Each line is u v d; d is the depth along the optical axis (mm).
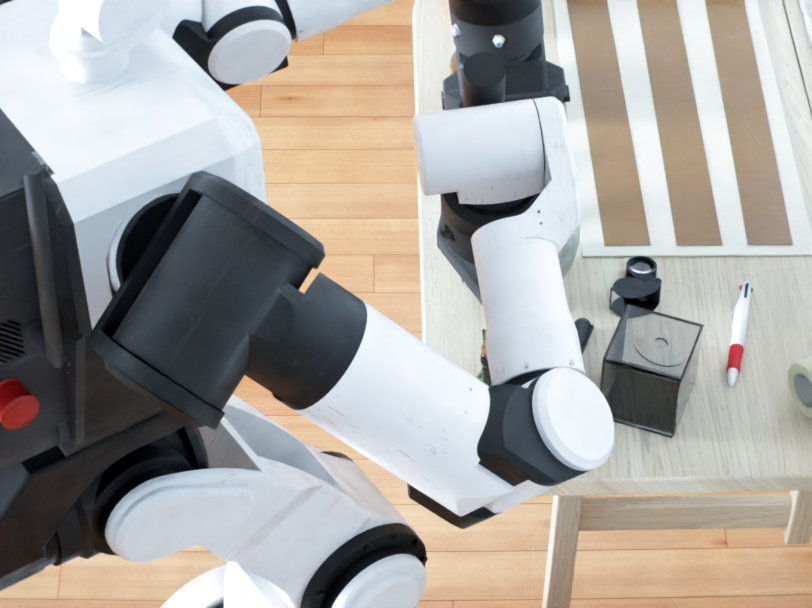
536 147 1660
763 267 2132
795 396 1992
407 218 3275
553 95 2035
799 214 2185
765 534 2838
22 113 1500
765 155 2250
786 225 2171
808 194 2212
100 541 1796
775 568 2796
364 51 3572
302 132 3418
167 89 1523
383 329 1459
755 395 2006
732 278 2120
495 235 1629
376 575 2027
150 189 1473
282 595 2077
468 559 2802
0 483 1695
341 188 3322
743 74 2350
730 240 2155
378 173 3349
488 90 1683
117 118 1498
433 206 2192
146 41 1564
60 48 1508
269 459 1895
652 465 1942
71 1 1455
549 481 1501
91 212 1453
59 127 1489
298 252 1404
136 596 2746
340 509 1992
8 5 1593
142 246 1472
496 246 1626
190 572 2777
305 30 1886
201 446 1820
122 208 1466
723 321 2076
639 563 2801
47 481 1694
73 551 1781
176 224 1459
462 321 2074
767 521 2590
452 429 1476
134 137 1483
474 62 1689
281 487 1868
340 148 3391
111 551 1813
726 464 1944
